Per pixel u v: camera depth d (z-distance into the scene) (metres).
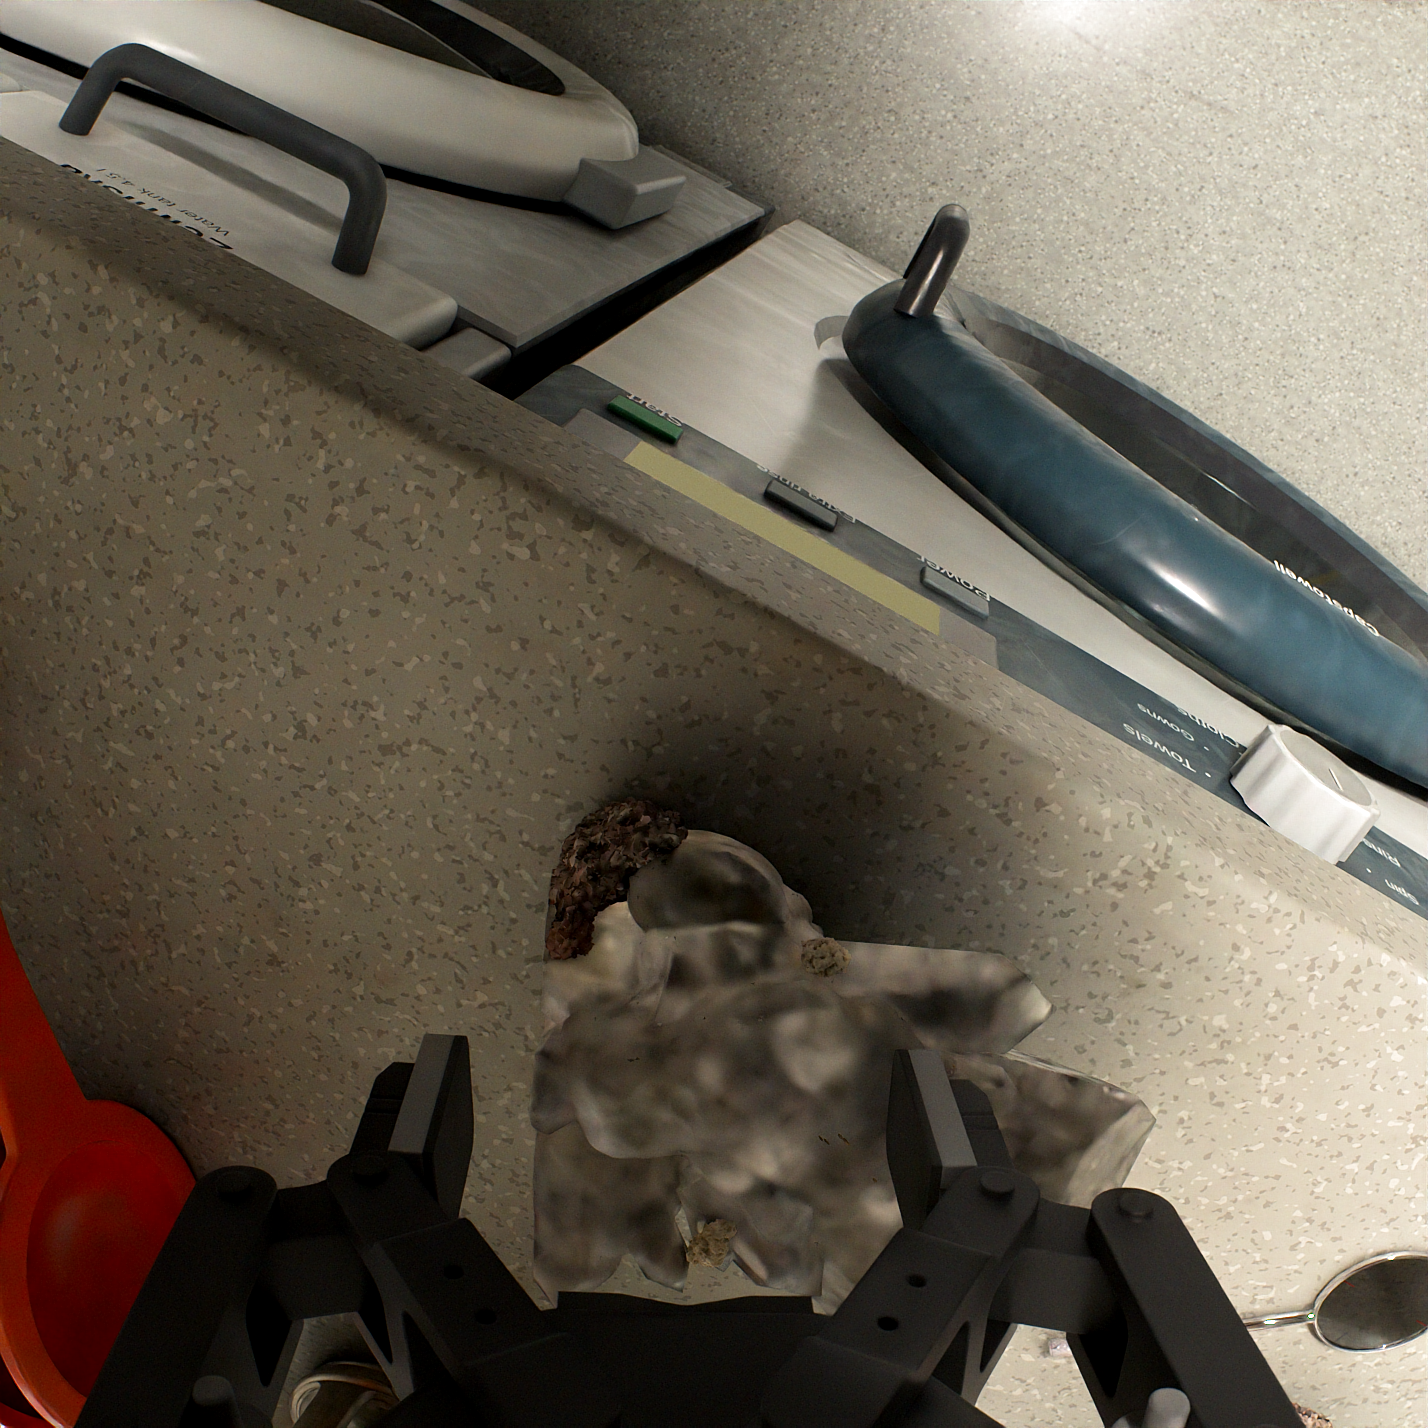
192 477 0.234
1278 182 1.048
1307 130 1.026
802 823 0.274
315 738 0.261
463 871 0.277
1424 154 1.034
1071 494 0.548
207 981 0.290
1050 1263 0.181
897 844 0.276
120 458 0.231
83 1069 0.304
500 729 0.262
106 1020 0.296
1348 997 0.298
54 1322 0.279
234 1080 0.305
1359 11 0.975
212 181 0.365
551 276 0.494
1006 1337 0.186
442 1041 0.204
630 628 0.253
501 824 0.272
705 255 0.768
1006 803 0.273
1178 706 0.471
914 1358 0.143
